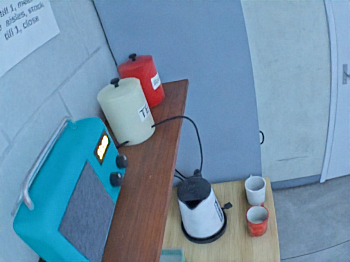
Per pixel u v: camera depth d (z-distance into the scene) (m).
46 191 0.316
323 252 1.444
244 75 0.850
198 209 0.826
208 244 0.908
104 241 0.378
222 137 1.018
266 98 1.590
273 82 1.516
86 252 0.323
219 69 0.849
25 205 0.302
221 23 0.753
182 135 1.036
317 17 1.208
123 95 0.552
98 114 0.739
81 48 0.680
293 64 1.423
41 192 0.317
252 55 1.434
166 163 0.542
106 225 0.397
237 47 0.794
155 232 0.409
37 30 0.490
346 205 1.669
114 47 0.844
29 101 0.467
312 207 1.804
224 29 0.764
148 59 0.701
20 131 0.434
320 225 1.644
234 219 0.967
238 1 0.702
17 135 0.425
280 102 1.592
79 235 0.319
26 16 0.447
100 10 0.766
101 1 0.746
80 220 0.331
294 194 1.969
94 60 0.748
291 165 1.900
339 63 1.350
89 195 0.368
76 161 0.365
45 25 0.519
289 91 1.535
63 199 0.312
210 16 0.744
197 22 0.762
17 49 0.429
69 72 0.617
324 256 1.411
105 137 0.457
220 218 0.908
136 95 0.573
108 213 0.412
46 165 0.367
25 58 0.457
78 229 0.320
